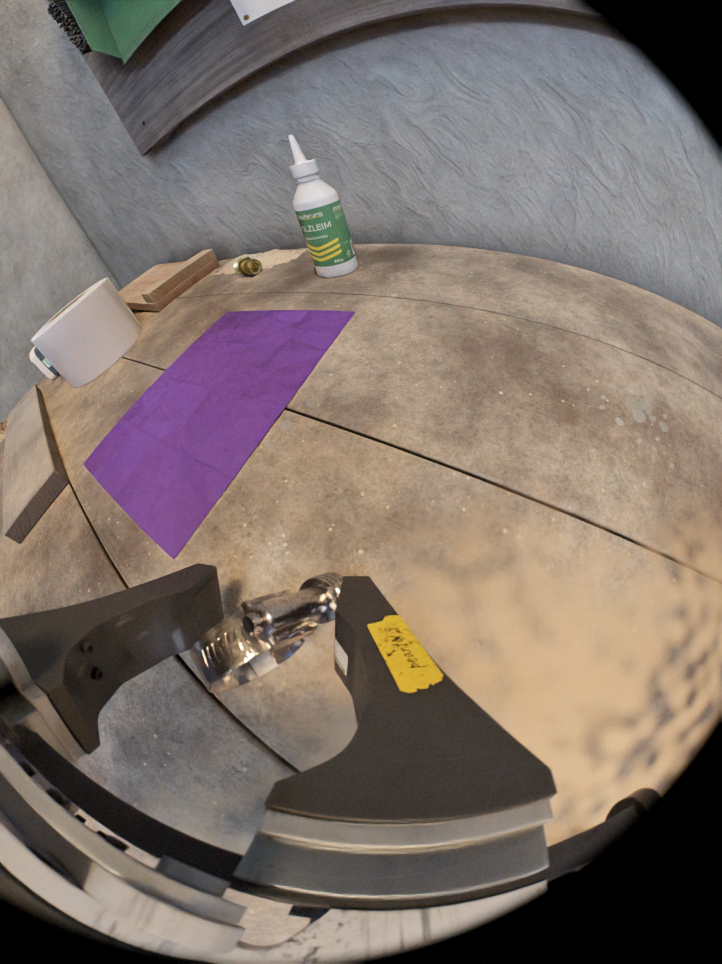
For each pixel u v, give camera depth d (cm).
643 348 9.8
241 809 5.8
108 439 26.4
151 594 8.5
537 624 7.0
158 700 10.4
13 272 71.1
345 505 14.1
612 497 7.8
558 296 16.3
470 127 14.7
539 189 15.0
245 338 28.1
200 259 48.7
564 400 11.8
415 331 20.1
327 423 18.2
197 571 10.4
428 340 19.0
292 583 12.5
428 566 10.7
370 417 16.8
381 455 15.0
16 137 44.2
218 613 10.5
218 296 40.1
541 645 6.4
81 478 24.5
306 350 23.1
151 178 45.6
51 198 66.4
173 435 22.6
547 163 12.1
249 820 5.3
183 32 13.7
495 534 10.1
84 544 19.0
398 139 20.7
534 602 7.6
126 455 23.5
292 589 12.4
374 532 12.6
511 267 21.0
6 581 19.7
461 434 13.7
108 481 22.3
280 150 29.7
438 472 13.1
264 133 28.2
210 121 29.3
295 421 18.9
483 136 14.7
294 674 9.8
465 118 14.2
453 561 10.3
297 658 10.2
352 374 19.6
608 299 13.6
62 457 28.8
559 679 5.1
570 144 8.6
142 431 24.8
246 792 6.4
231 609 12.7
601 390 10.7
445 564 10.4
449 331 18.7
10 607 17.4
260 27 12.0
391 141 21.4
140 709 10.2
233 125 28.7
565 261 18.4
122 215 61.4
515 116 10.5
